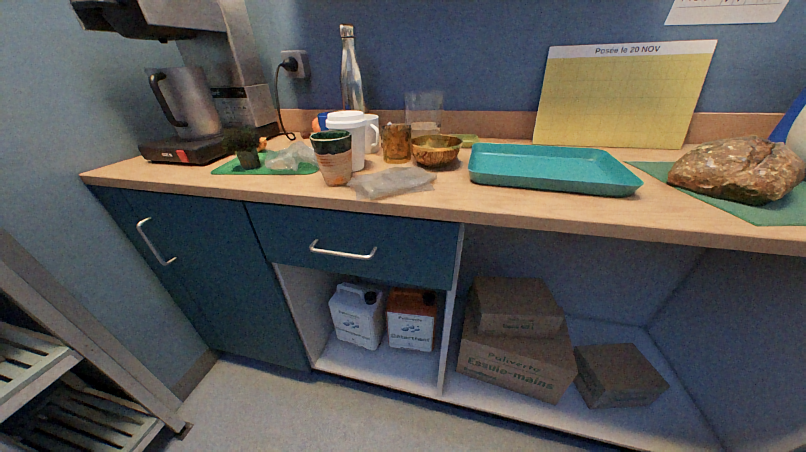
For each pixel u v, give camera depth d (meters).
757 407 0.671
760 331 0.682
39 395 0.875
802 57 0.586
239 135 0.587
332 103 0.899
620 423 0.795
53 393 0.880
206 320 0.937
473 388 0.892
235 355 1.142
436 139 0.658
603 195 0.462
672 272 0.915
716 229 0.369
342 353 1.013
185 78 0.641
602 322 1.095
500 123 0.795
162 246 0.745
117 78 0.706
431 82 0.791
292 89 0.907
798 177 0.391
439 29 0.717
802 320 0.604
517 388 0.863
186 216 0.645
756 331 0.690
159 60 0.797
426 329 0.920
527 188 0.501
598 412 0.821
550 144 0.734
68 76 0.619
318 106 0.917
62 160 0.623
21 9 0.545
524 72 0.723
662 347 0.976
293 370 1.078
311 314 0.908
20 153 0.563
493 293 0.841
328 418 0.929
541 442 0.853
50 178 0.608
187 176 0.612
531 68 0.714
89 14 0.569
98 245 0.703
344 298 0.950
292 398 0.988
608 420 0.803
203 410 0.962
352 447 0.857
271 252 0.640
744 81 0.628
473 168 0.590
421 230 0.495
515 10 0.659
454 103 0.807
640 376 0.789
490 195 0.481
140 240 0.757
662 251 0.884
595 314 1.094
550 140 0.731
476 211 0.438
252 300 0.784
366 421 0.918
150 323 0.848
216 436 0.893
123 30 0.573
